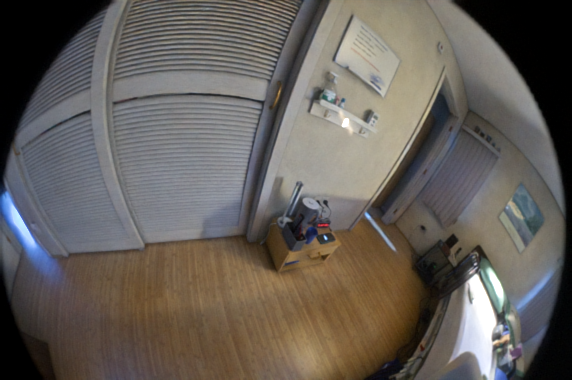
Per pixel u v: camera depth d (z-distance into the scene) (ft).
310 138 2.498
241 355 2.254
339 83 1.778
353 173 3.557
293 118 2.077
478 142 2.566
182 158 2.140
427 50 0.957
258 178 3.048
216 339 2.322
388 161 3.632
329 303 3.535
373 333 3.159
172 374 1.540
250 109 1.988
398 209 6.554
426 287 4.863
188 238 3.486
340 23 0.881
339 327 3.136
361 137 2.775
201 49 1.008
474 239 3.640
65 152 0.650
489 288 2.041
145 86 1.019
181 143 1.964
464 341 1.035
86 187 1.299
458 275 2.730
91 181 1.323
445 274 4.114
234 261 3.606
